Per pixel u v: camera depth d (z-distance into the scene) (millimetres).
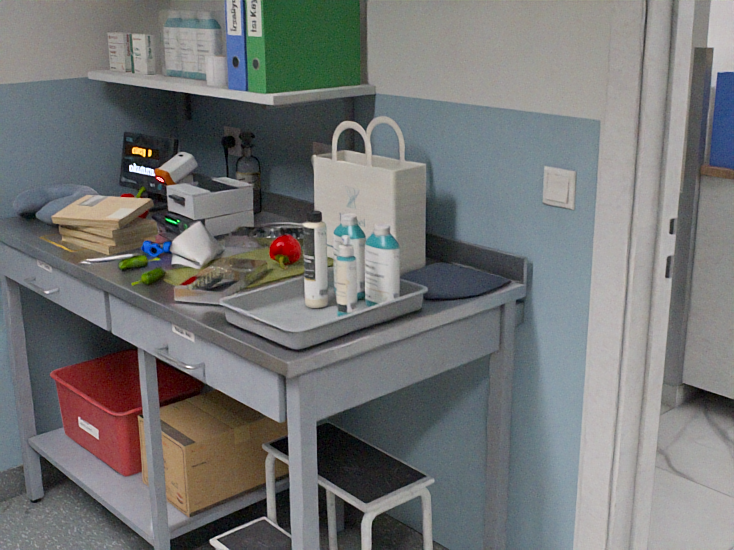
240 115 2798
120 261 2204
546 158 2005
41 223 2644
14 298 2726
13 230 2573
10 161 2721
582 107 1914
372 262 1889
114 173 2951
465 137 2162
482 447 2320
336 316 1891
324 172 2235
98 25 2815
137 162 2828
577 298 2017
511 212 2105
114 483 2586
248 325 1805
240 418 2509
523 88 2014
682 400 3547
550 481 2177
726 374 3377
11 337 2748
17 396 2809
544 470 2184
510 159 2077
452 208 2236
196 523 2408
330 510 2541
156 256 2318
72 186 2709
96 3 2796
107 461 2672
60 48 2751
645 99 1803
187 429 2452
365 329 1826
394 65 2286
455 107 2166
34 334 2882
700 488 2962
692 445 3237
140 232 2393
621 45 1803
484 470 2331
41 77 2731
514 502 2276
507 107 2056
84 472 2645
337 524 2718
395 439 2562
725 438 3283
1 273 2667
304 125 2585
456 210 2228
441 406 2401
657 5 1763
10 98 2682
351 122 2134
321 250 1898
